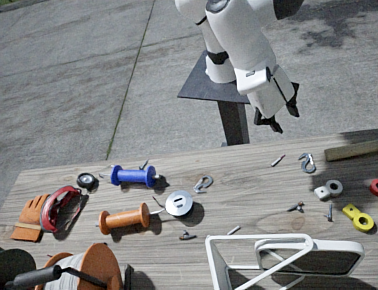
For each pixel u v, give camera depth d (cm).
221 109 129.5
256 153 87.1
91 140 242.1
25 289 52.2
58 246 83.0
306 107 205.7
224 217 76.0
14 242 87.9
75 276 54.8
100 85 296.9
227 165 86.9
